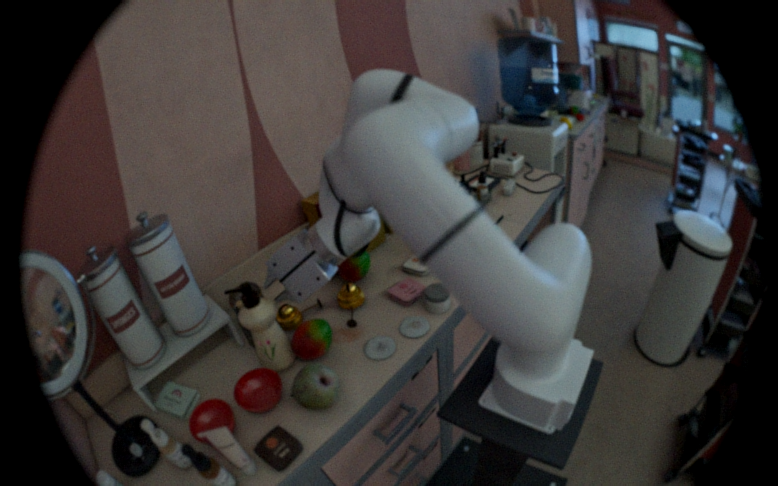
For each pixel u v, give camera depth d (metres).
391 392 0.544
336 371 0.564
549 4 1.715
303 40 0.683
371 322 0.658
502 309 0.263
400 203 0.273
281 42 0.642
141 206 0.520
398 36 0.915
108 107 0.395
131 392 0.522
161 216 0.494
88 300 0.341
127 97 0.420
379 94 0.351
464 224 0.253
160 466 0.386
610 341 1.458
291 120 0.745
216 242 0.685
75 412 0.406
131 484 0.339
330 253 0.535
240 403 0.486
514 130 1.315
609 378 1.281
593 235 2.281
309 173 0.838
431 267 0.292
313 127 0.802
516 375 0.428
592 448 1.025
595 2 4.065
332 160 0.469
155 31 0.404
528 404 0.412
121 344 0.441
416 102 0.301
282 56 0.660
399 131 0.264
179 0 0.407
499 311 0.265
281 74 0.677
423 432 0.789
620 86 3.782
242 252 0.747
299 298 0.570
